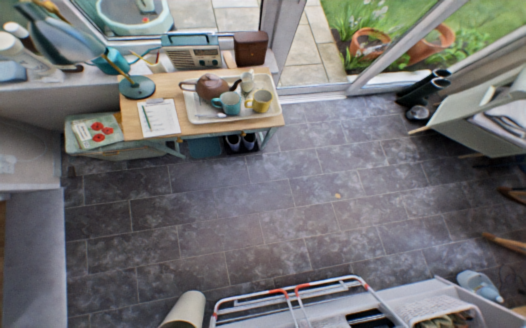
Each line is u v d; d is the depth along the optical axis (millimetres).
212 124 727
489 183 1492
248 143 1193
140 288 1126
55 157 1209
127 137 687
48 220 1157
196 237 1215
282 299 1181
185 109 730
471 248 1362
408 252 1315
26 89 754
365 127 1503
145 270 1149
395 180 1426
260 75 763
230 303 1151
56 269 1105
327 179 1380
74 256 1132
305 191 1345
